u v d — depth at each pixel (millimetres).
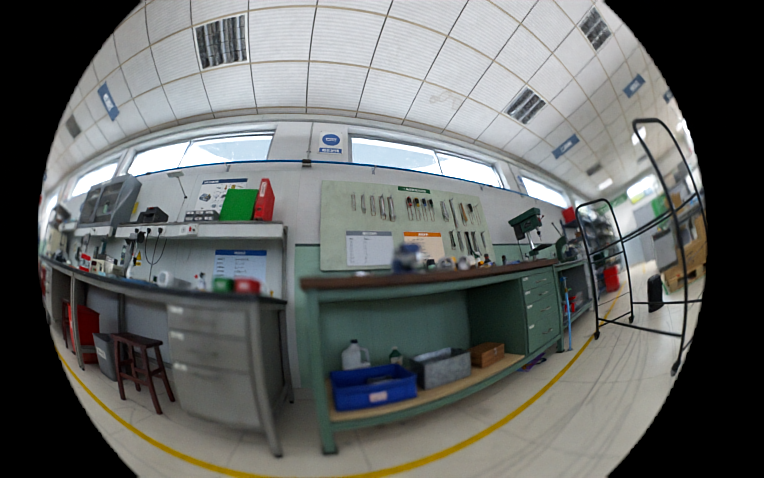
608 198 3752
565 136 2099
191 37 605
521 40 928
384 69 1540
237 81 1338
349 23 1025
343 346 1339
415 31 1113
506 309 1216
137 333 801
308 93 1728
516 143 2506
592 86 988
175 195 1308
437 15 917
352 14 938
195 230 1044
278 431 664
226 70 1163
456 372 934
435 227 1849
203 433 421
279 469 369
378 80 1668
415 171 1957
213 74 1136
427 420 784
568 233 2834
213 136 1704
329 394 903
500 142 2533
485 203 2234
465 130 2369
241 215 1281
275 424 555
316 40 1151
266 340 869
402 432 702
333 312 1408
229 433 516
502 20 785
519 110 1950
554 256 2333
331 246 1536
